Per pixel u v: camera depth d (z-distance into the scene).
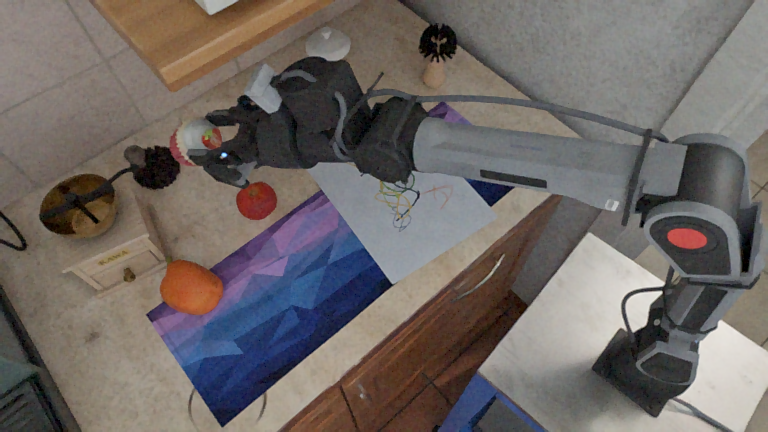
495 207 0.866
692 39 0.709
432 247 0.829
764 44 0.633
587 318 0.767
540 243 1.326
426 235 0.839
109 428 0.702
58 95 0.801
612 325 0.762
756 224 0.432
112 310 0.783
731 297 0.465
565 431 0.692
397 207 0.864
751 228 0.454
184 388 0.726
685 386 0.647
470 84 1.002
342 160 0.569
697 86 0.731
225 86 1.003
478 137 0.478
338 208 0.860
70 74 0.791
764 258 0.425
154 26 0.448
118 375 0.736
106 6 0.461
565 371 0.730
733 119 0.788
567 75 0.919
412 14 1.100
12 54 0.718
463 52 1.044
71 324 0.773
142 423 0.704
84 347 0.756
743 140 0.877
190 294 0.721
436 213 0.859
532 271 1.447
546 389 0.718
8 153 0.810
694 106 0.753
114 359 0.747
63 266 0.705
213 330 0.765
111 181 0.697
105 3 0.463
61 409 0.681
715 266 0.410
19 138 0.805
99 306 0.786
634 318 0.767
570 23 0.848
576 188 0.434
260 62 1.034
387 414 1.520
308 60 0.523
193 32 0.444
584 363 0.735
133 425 0.703
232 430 0.699
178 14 0.455
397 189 0.882
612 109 0.887
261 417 0.707
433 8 1.097
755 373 0.727
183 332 0.764
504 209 0.864
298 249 0.829
